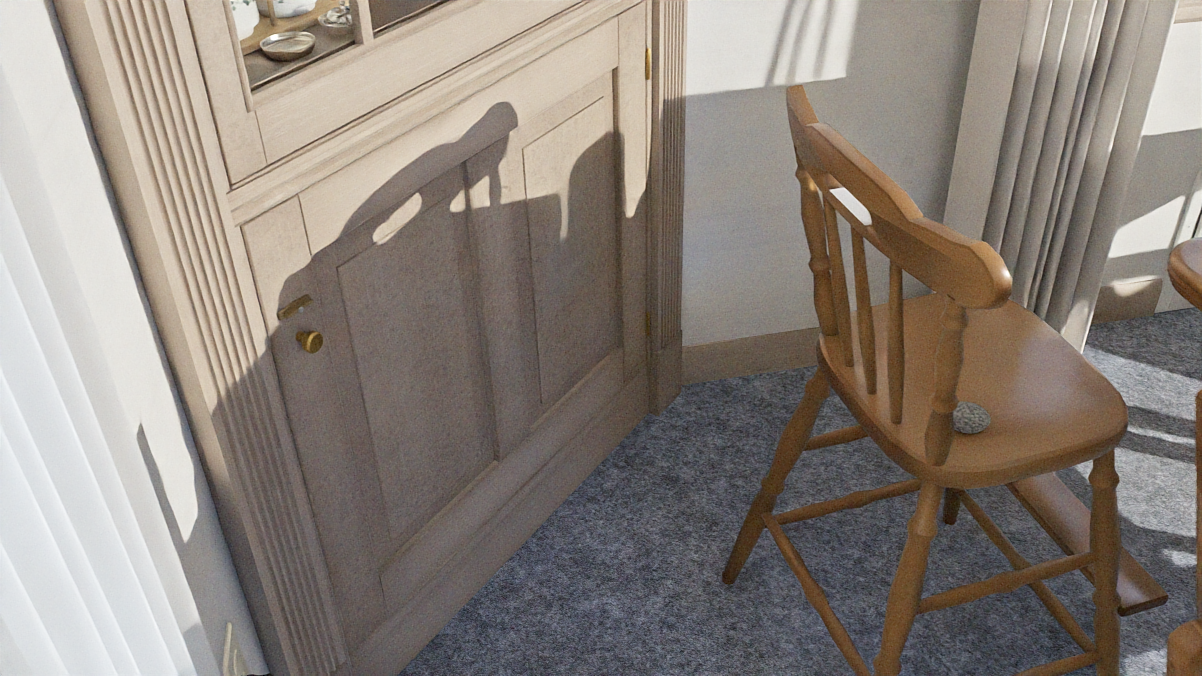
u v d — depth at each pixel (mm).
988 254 939
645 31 1611
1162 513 1820
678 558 1765
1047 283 1987
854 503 1664
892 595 1266
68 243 839
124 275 981
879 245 1070
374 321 1295
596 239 1683
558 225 1576
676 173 1812
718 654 1611
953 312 1006
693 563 1756
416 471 1467
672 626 1655
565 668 1597
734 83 1792
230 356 1096
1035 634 1626
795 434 1478
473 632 1654
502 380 1574
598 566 1755
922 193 1996
